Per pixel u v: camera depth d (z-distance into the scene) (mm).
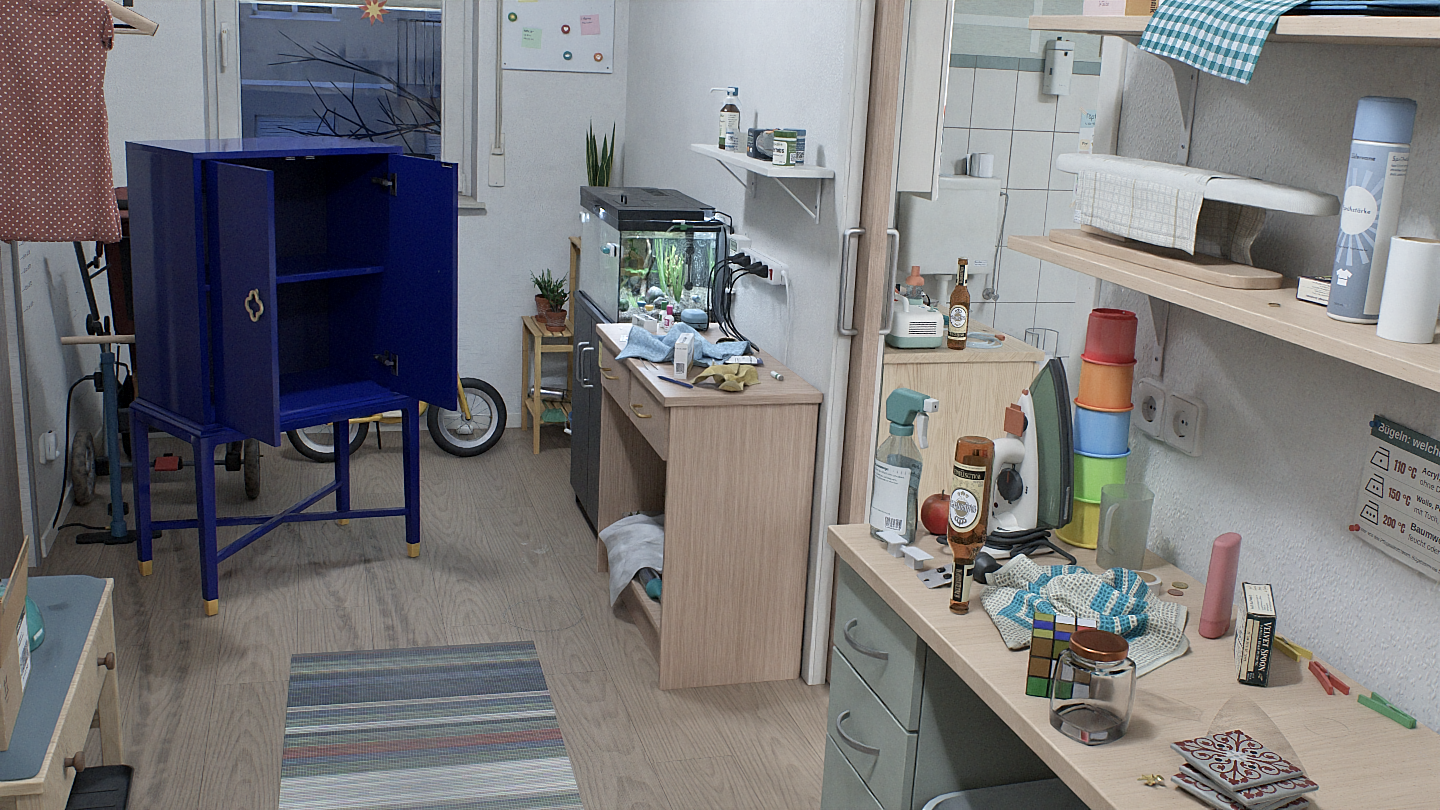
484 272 5456
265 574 4013
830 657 3489
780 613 3475
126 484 4710
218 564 4066
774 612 3470
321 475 4919
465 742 3120
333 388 4041
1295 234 1728
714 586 3404
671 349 3531
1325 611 1690
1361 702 1555
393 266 3937
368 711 3235
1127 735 1459
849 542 1993
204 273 3525
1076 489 2016
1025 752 1909
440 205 3750
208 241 3512
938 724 1855
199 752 3015
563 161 5433
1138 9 1799
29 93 3034
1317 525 1701
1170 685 1583
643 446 4106
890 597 1837
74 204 3123
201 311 3540
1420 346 1337
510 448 5358
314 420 3828
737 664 3478
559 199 5467
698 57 4405
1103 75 2123
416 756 3047
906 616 1787
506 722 3222
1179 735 1464
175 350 3652
